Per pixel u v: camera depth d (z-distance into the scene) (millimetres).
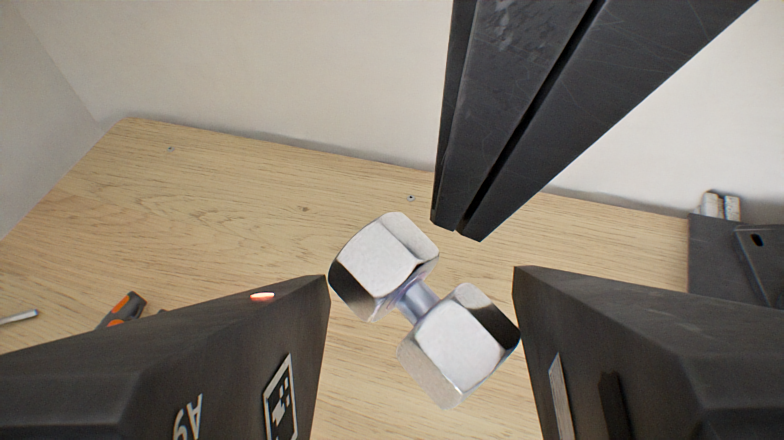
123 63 673
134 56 655
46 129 732
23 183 716
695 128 465
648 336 53
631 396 58
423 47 498
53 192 640
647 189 537
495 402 428
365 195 586
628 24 85
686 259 494
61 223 606
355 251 127
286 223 571
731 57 408
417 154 615
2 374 51
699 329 55
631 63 89
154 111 731
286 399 96
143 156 666
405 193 582
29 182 724
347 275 128
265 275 530
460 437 413
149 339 65
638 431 56
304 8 511
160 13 582
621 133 496
